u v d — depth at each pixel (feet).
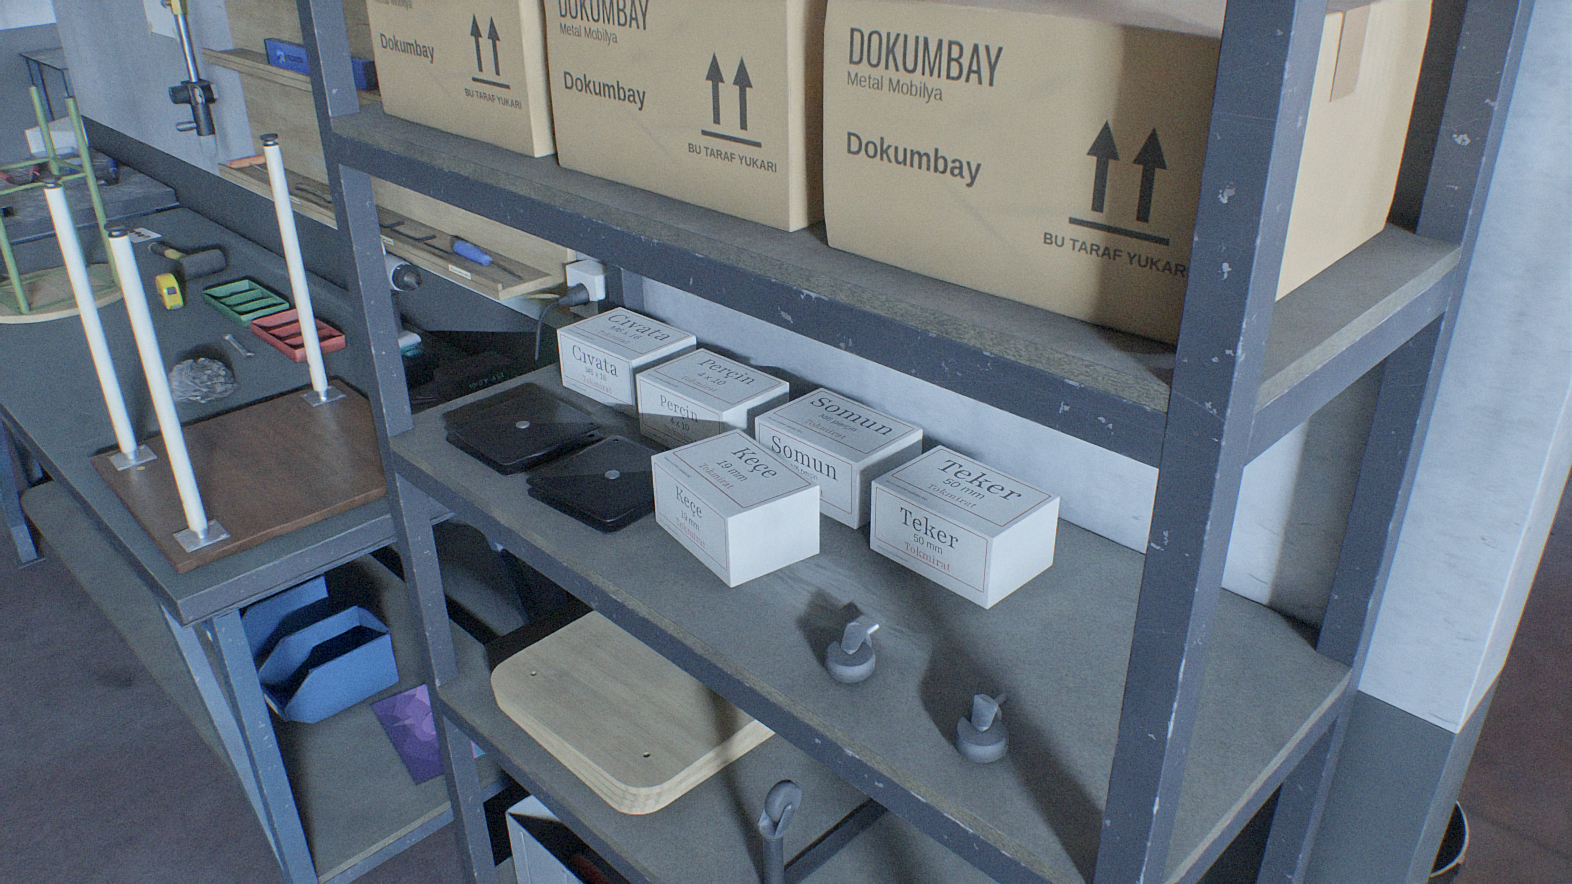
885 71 2.808
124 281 5.062
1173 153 2.390
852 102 2.910
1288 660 3.860
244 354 7.806
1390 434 3.471
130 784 8.185
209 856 7.605
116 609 8.943
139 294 5.113
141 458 6.414
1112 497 4.493
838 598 4.204
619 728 5.494
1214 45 2.260
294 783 7.298
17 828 7.802
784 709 3.775
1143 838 2.838
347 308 8.574
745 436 4.670
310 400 7.045
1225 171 2.129
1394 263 3.022
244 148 9.521
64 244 5.826
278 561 5.645
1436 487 3.588
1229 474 2.400
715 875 4.914
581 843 6.969
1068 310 2.694
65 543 9.783
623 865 5.104
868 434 4.679
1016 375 2.640
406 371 7.250
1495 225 3.221
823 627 4.054
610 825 5.166
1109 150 2.481
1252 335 2.249
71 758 8.413
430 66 4.306
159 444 6.581
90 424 6.945
